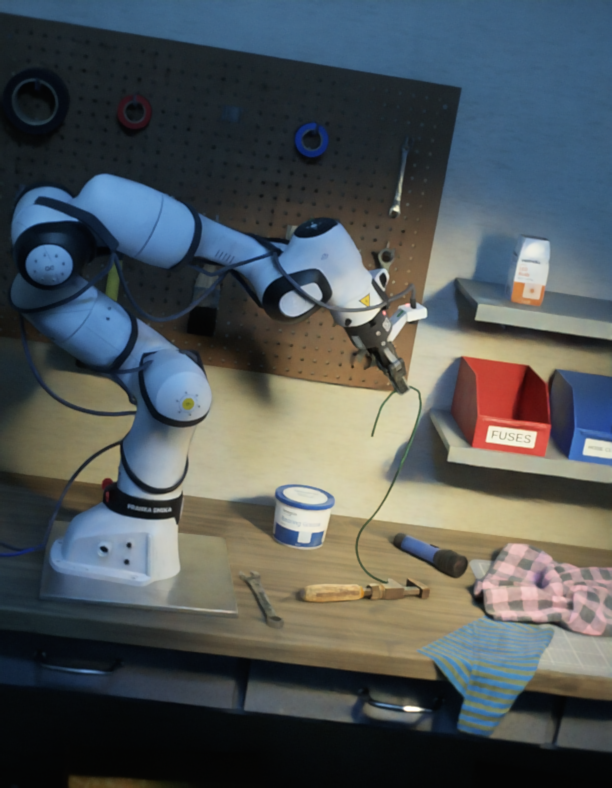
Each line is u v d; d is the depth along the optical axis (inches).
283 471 108.66
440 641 89.52
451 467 109.48
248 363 106.07
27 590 87.01
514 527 111.25
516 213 104.23
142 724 113.90
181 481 89.89
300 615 90.02
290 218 102.27
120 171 100.52
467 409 101.90
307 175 101.49
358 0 99.23
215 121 99.99
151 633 85.09
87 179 100.53
